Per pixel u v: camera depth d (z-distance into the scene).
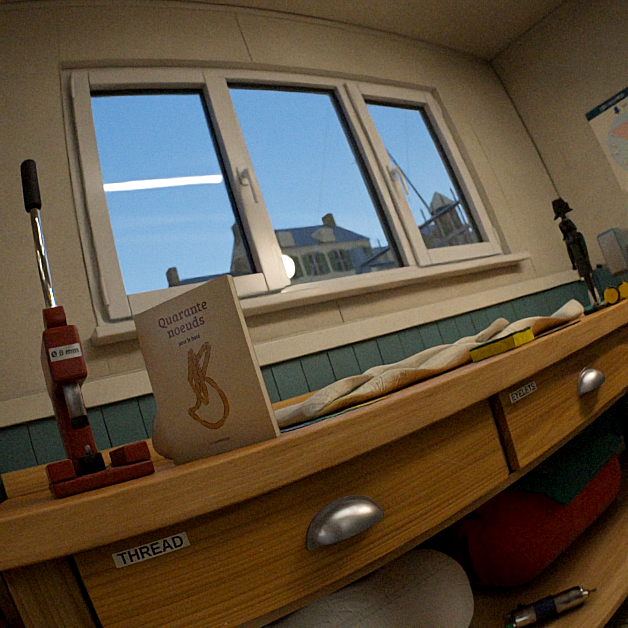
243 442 0.605
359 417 0.555
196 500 0.443
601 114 2.373
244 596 0.454
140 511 0.415
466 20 2.418
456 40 2.601
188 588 0.432
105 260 1.372
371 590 0.919
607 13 2.136
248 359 0.609
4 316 1.168
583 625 0.807
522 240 2.368
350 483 0.552
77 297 1.285
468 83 2.640
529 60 2.666
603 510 1.294
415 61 2.437
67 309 1.262
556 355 0.776
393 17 2.282
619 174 2.375
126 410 1.259
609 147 2.387
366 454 0.573
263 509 0.495
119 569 0.408
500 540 1.107
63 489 0.490
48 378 0.613
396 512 0.569
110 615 0.387
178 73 1.693
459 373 0.673
